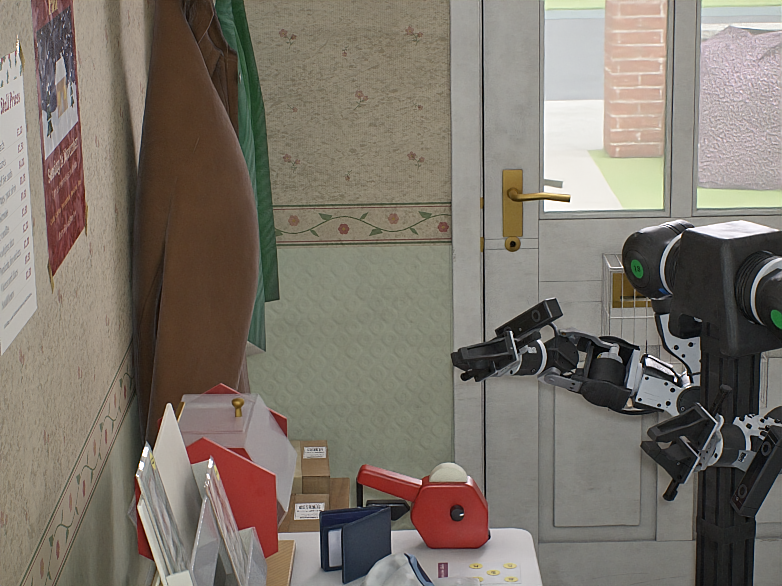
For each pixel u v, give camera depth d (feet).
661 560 13.623
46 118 7.313
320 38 12.646
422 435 13.355
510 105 12.784
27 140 6.928
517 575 8.966
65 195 7.719
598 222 12.993
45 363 7.209
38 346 7.069
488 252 13.038
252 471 8.270
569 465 13.452
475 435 13.312
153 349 9.696
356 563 8.933
